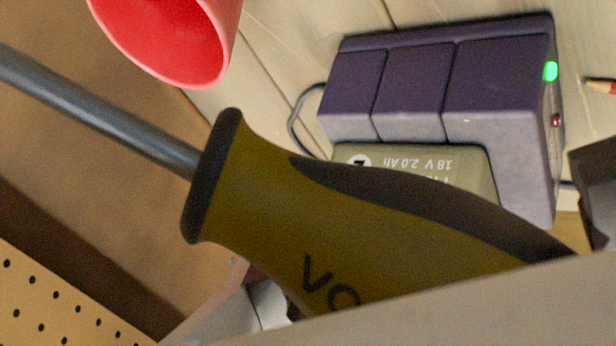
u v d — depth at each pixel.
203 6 0.321
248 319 0.122
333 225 0.099
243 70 0.535
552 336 0.056
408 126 0.376
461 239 0.096
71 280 0.514
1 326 0.445
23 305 0.457
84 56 0.520
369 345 0.068
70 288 0.488
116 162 0.546
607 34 0.349
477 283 0.070
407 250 0.096
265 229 0.102
